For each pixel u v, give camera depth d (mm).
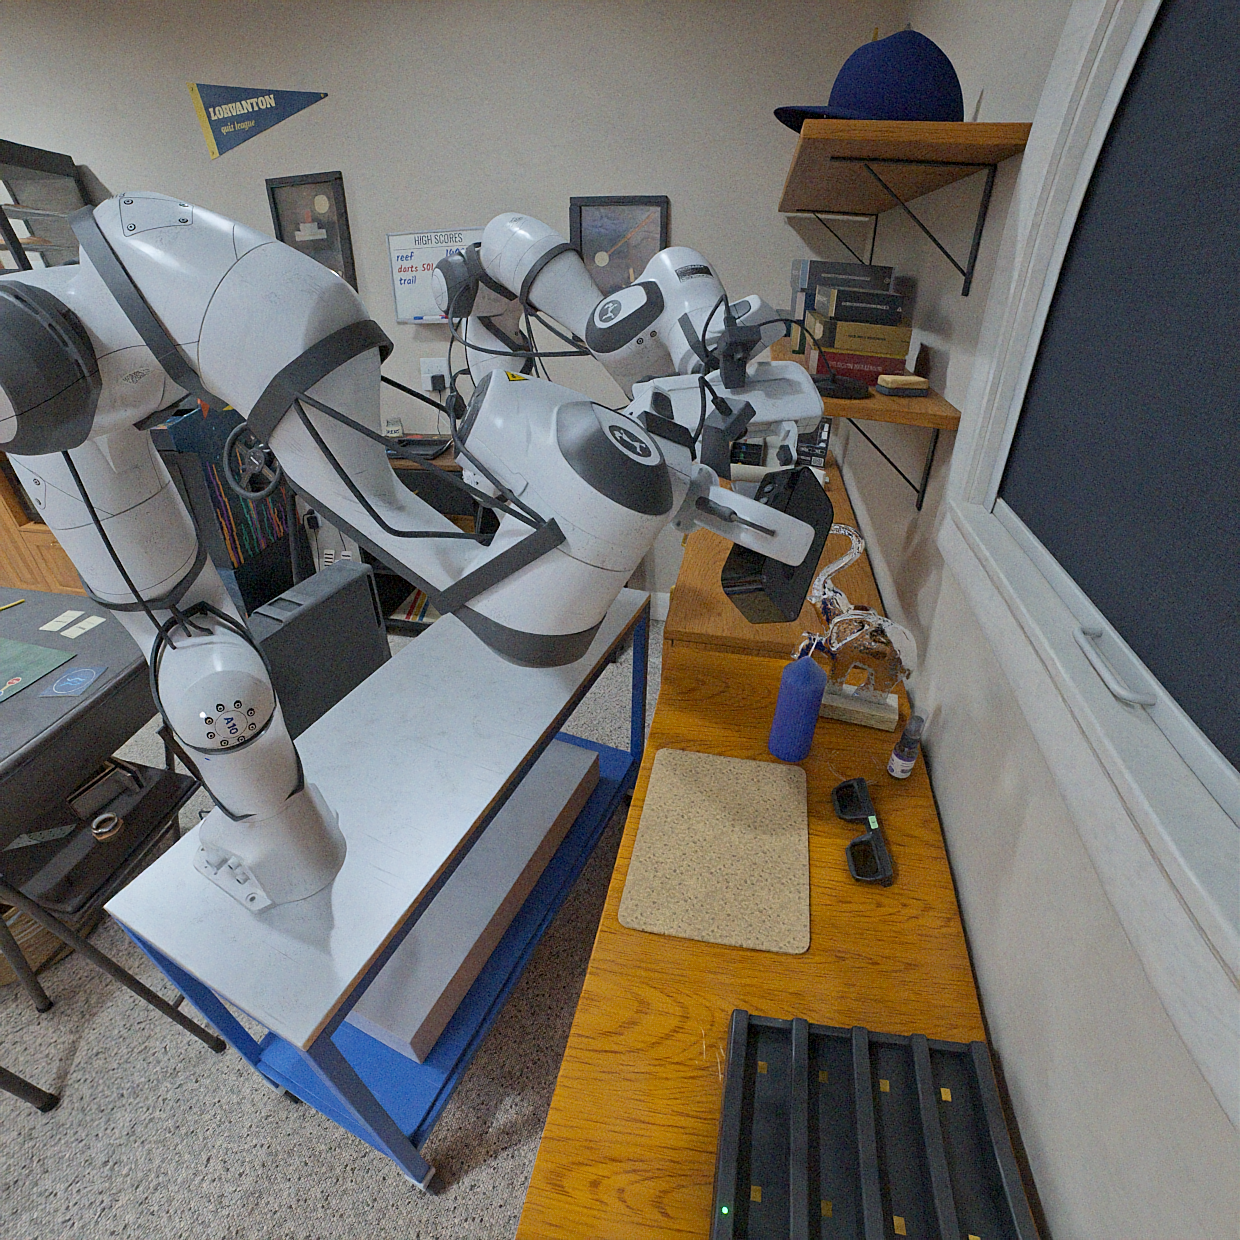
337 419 339
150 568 490
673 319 677
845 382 906
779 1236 398
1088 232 570
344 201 1970
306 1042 594
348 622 1988
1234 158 402
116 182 2085
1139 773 378
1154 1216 334
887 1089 479
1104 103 545
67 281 328
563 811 1394
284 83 1804
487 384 406
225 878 749
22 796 873
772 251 1829
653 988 576
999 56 774
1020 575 627
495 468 405
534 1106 1119
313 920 717
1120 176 525
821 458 1903
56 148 2063
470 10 1612
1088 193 575
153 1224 940
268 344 327
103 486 441
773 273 1866
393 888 764
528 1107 1118
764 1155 442
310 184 1958
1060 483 608
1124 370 500
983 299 784
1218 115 422
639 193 1812
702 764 833
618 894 668
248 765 624
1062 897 470
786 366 655
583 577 392
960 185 895
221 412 2188
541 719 1049
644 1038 534
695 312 656
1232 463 374
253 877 701
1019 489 711
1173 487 429
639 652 1476
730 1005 559
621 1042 530
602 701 2211
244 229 331
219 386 346
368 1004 990
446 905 1169
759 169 1704
